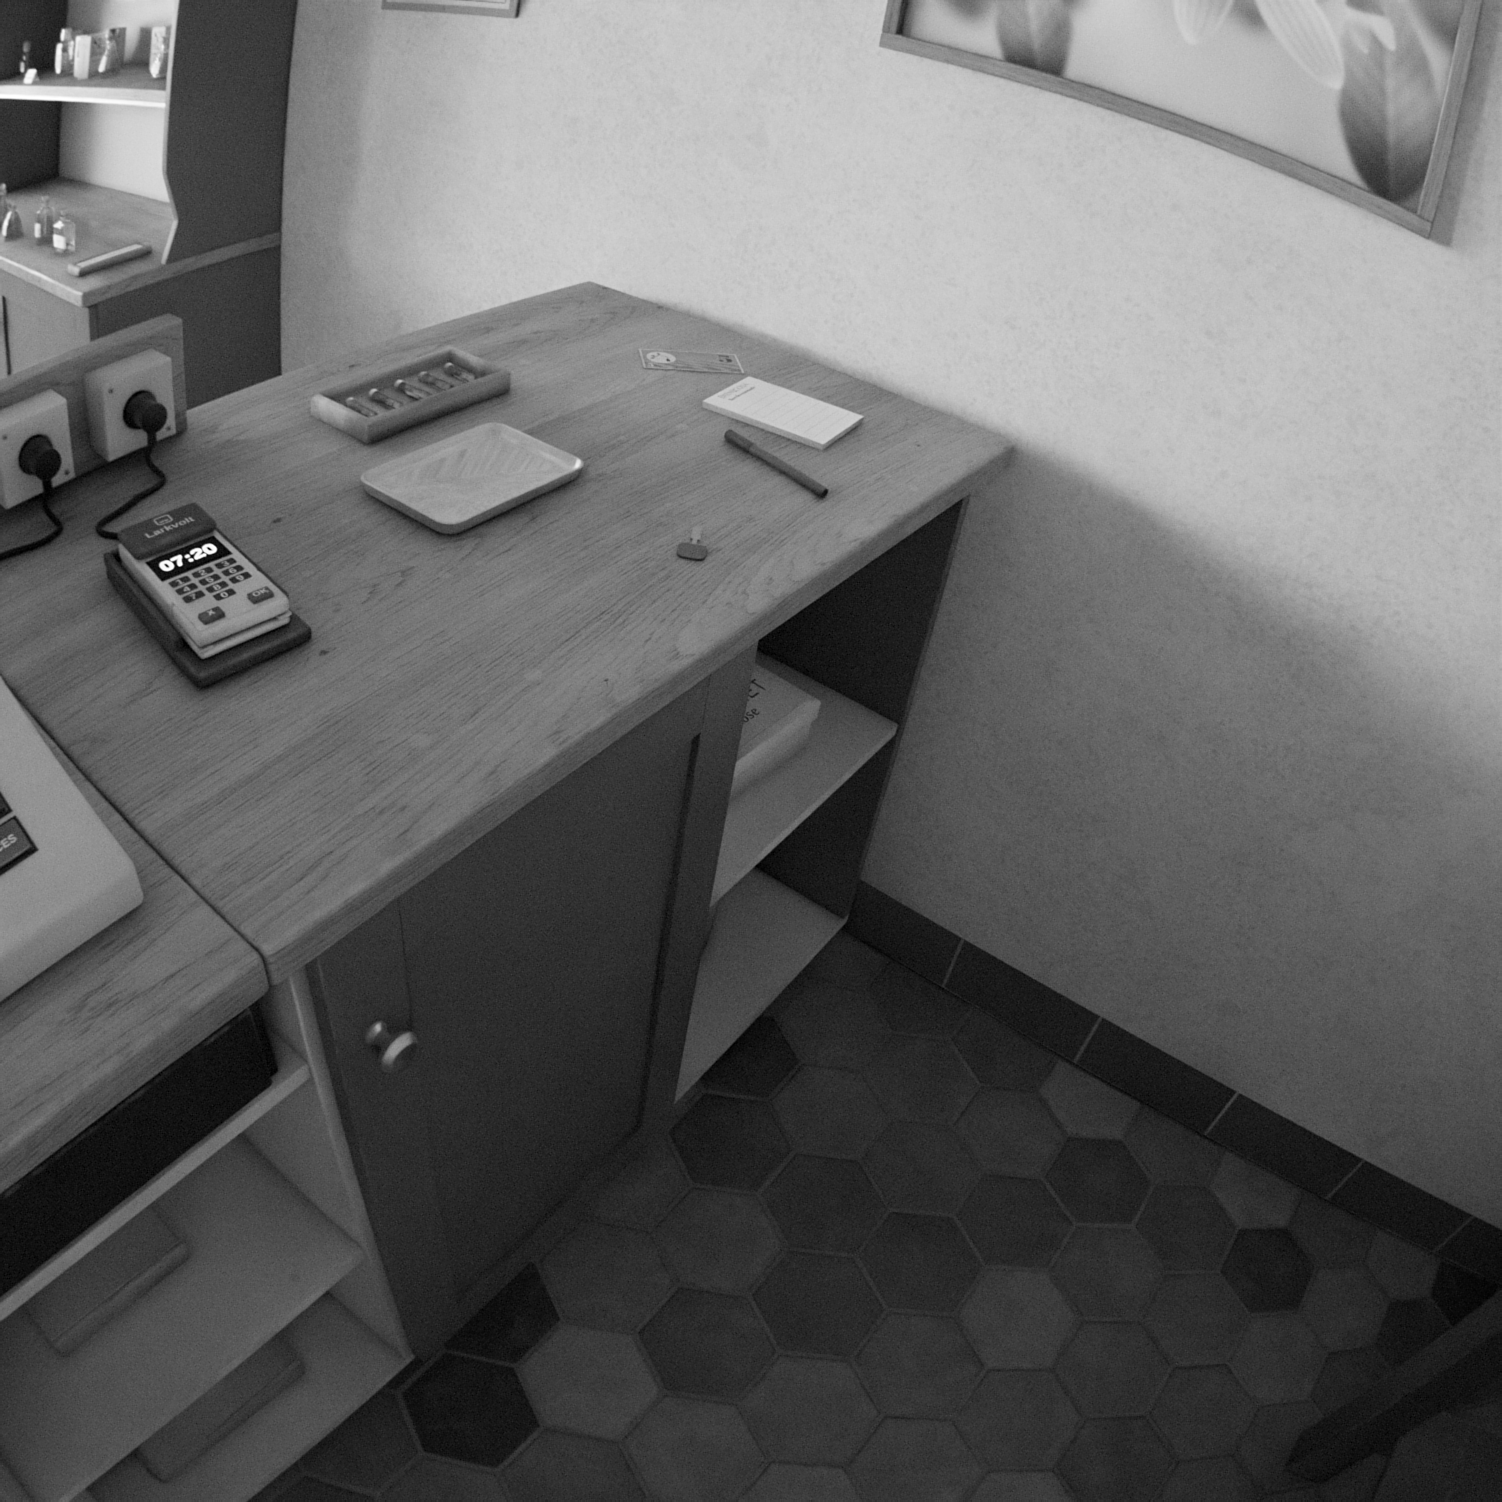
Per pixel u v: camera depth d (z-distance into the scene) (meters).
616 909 1.026
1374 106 0.917
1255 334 1.130
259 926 0.614
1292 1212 1.565
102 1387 0.733
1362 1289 1.443
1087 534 1.362
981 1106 1.679
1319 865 1.366
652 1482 1.148
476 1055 0.922
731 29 1.291
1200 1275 1.467
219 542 0.837
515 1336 1.281
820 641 1.570
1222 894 1.472
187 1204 0.919
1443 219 0.938
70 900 0.554
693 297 1.524
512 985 0.921
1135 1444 1.239
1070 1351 1.359
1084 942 1.646
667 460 1.135
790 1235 1.466
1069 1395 1.304
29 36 2.008
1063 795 1.554
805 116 1.302
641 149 1.453
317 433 1.084
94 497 0.940
